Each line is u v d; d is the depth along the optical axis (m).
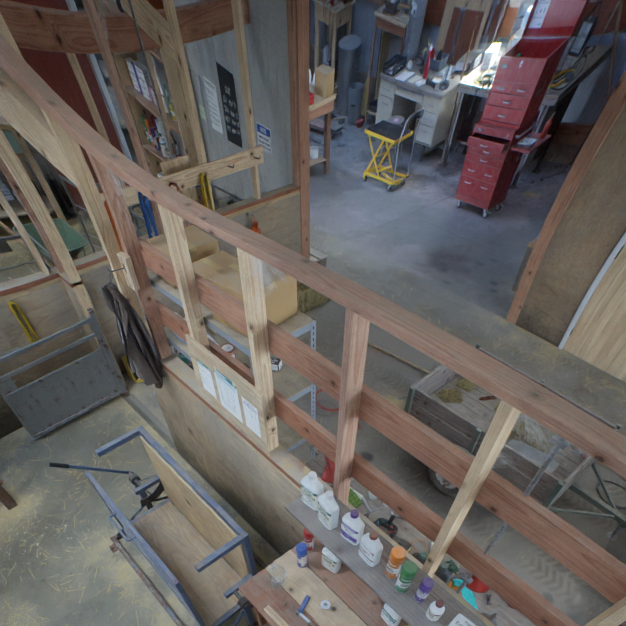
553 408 1.105
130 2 3.579
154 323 2.884
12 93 2.469
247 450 2.826
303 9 4.120
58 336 3.852
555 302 4.919
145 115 6.177
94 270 4.024
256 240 1.612
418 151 8.735
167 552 3.428
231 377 2.347
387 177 7.854
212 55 4.985
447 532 1.710
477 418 3.976
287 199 4.860
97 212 2.529
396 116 8.189
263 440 2.512
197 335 2.472
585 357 5.028
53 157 2.488
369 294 1.394
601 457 1.045
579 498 3.977
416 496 4.004
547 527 1.427
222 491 3.909
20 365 4.131
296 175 4.770
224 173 4.218
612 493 4.008
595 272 4.482
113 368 4.489
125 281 2.884
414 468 4.184
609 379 4.894
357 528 1.973
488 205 6.976
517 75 6.325
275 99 4.562
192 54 5.207
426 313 5.583
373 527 2.324
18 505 3.993
